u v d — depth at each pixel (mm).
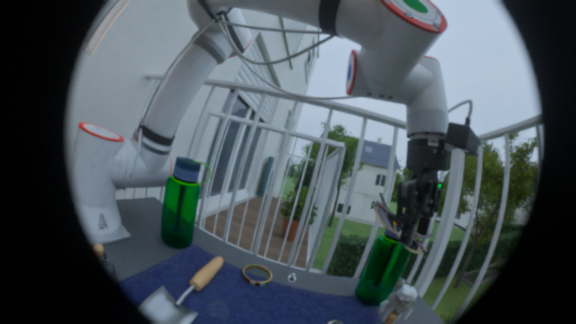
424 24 94
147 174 255
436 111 189
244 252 363
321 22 156
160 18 509
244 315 149
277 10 170
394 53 139
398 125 456
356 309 203
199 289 160
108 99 382
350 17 134
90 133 115
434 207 204
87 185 103
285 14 172
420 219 217
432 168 182
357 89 228
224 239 412
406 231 182
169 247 237
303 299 228
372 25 129
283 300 215
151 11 432
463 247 253
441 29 92
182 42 742
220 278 223
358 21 133
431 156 185
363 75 210
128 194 549
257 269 305
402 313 115
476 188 294
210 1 196
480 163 303
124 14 295
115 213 162
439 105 189
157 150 270
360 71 209
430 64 201
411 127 220
